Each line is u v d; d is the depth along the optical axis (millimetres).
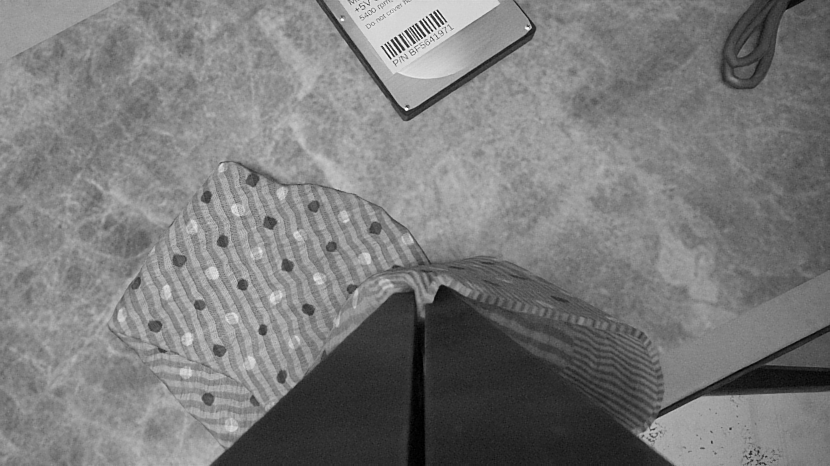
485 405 92
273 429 93
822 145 299
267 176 326
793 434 356
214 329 305
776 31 306
